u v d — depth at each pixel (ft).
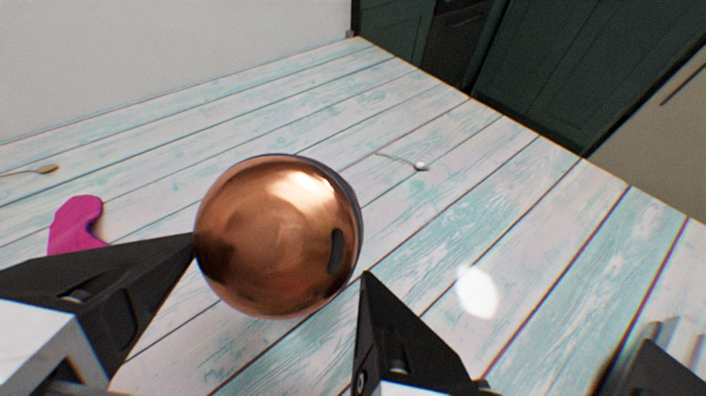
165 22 1.737
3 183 1.419
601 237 1.323
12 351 0.188
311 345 0.996
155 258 0.324
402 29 3.467
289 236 0.340
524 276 1.186
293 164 0.349
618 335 1.048
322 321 1.048
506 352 1.001
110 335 0.264
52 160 1.532
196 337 1.001
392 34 3.413
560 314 1.091
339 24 2.544
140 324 0.310
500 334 1.038
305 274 0.343
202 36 1.913
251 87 2.062
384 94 2.056
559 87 4.383
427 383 0.249
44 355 0.198
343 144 1.689
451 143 1.726
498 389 0.930
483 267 1.207
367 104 1.967
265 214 0.341
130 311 0.289
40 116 1.649
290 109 1.901
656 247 1.297
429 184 1.504
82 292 0.243
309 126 1.790
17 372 0.182
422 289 1.137
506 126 1.854
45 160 1.530
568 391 0.932
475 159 1.640
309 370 0.948
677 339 0.924
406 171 1.561
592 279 1.187
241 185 0.344
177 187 1.437
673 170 3.727
